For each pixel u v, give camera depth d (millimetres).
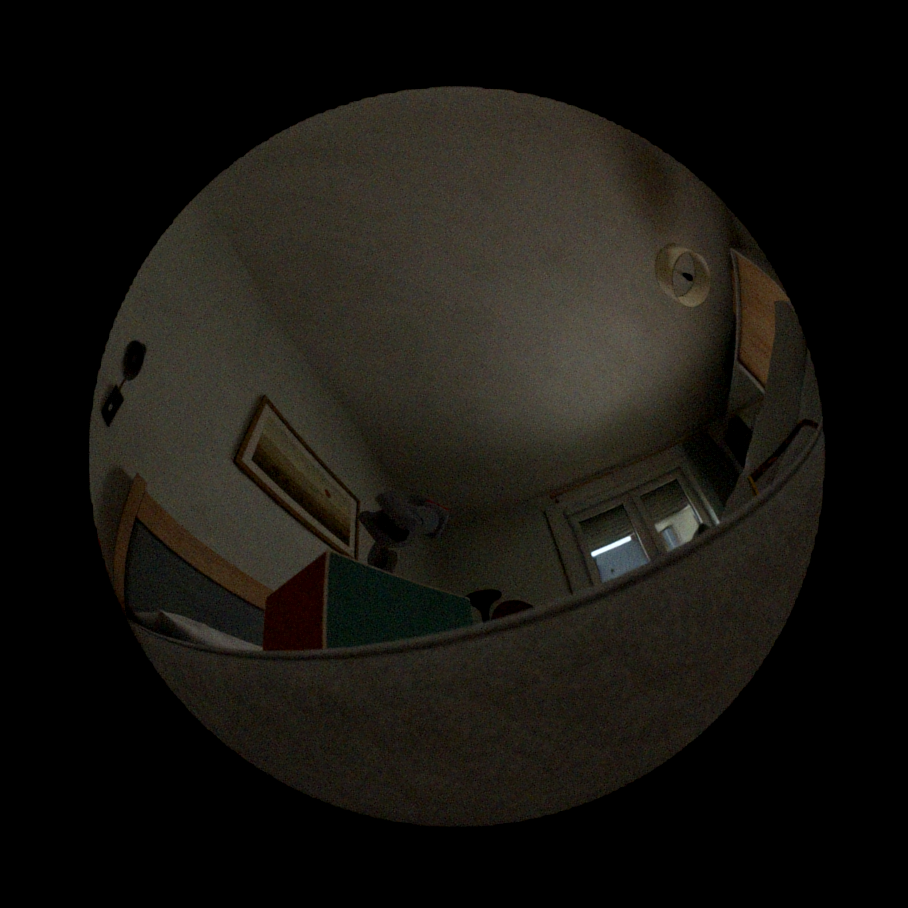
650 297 1952
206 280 1093
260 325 1563
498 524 3325
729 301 1918
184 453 879
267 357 1577
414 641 139
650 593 108
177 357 899
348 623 229
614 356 2302
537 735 84
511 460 2931
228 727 104
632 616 104
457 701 104
